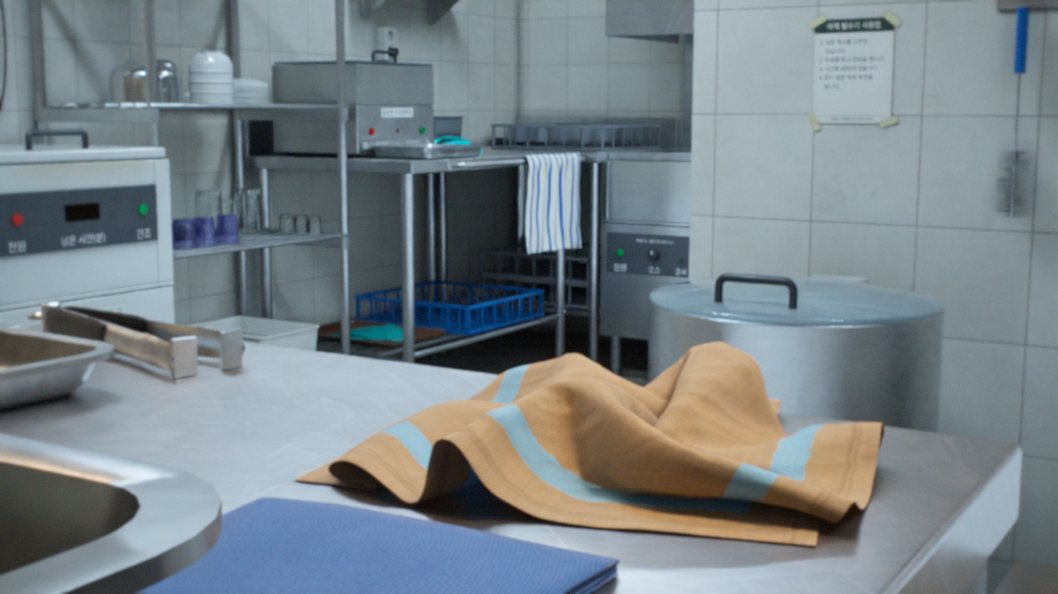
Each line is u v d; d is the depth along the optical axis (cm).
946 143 227.6
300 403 69.8
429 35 509.4
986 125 223.7
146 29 327.8
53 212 293.4
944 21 225.2
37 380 68.4
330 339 423.0
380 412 67.8
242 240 378.6
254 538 45.3
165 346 76.3
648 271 469.5
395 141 424.1
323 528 46.3
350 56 469.0
